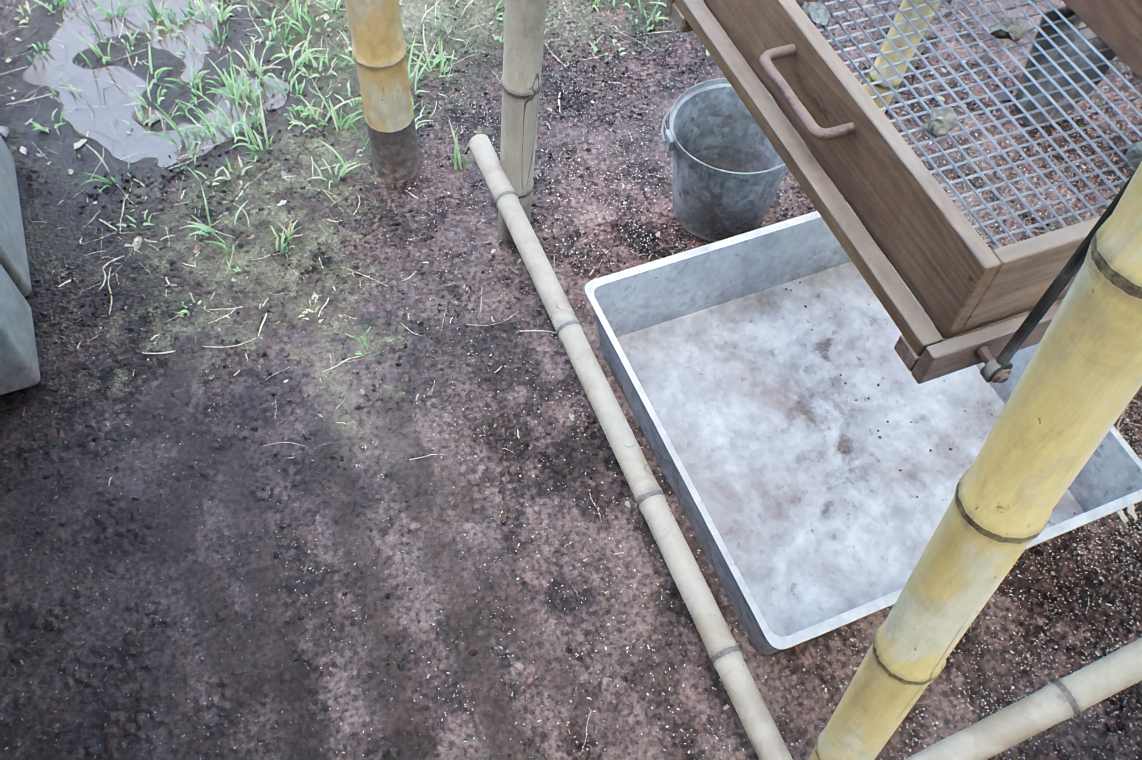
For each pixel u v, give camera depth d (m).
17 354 1.715
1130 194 0.522
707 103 1.979
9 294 1.761
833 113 1.067
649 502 1.431
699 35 1.248
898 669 0.926
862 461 1.758
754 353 1.876
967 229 0.930
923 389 1.843
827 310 1.935
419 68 2.272
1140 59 1.209
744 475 1.737
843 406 1.818
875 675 0.965
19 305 1.801
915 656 0.897
